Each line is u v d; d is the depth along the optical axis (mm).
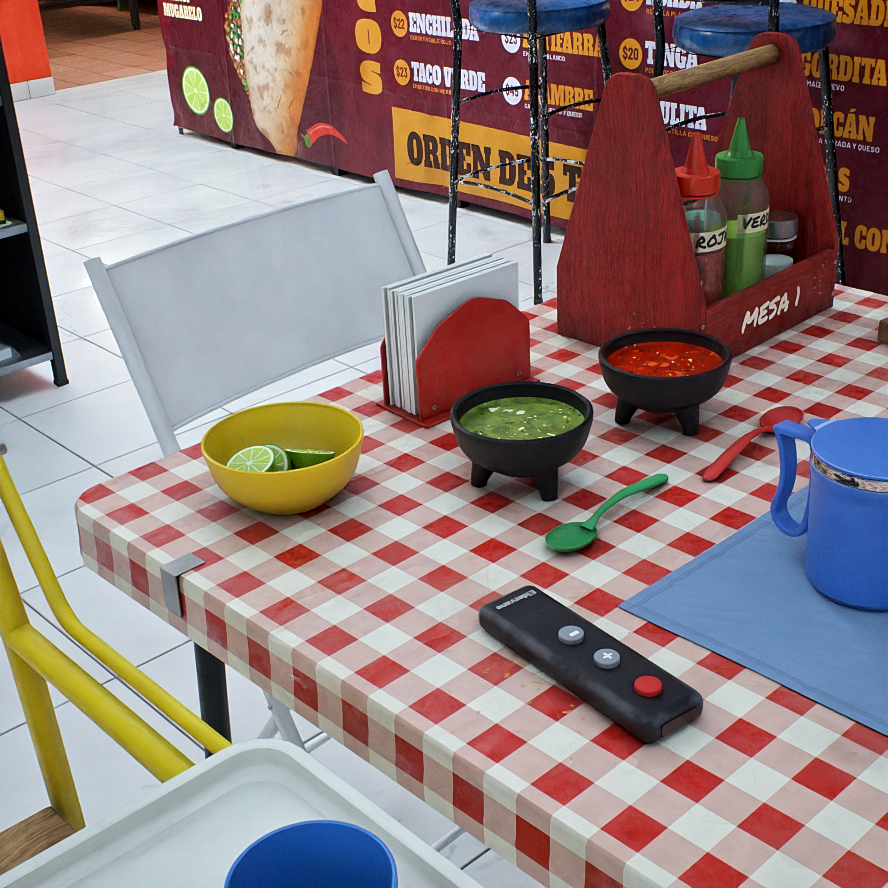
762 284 1232
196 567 947
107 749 1924
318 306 1523
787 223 1284
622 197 1190
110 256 4010
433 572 925
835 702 774
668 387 1054
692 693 762
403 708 790
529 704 788
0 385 3156
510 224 4101
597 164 1198
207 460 988
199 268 1432
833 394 1153
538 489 1009
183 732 1954
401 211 1591
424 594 901
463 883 614
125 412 2981
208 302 1432
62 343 3385
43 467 2755
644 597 882
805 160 1297
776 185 1330
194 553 965
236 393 1435
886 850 669
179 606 947
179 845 668
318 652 846
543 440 965
